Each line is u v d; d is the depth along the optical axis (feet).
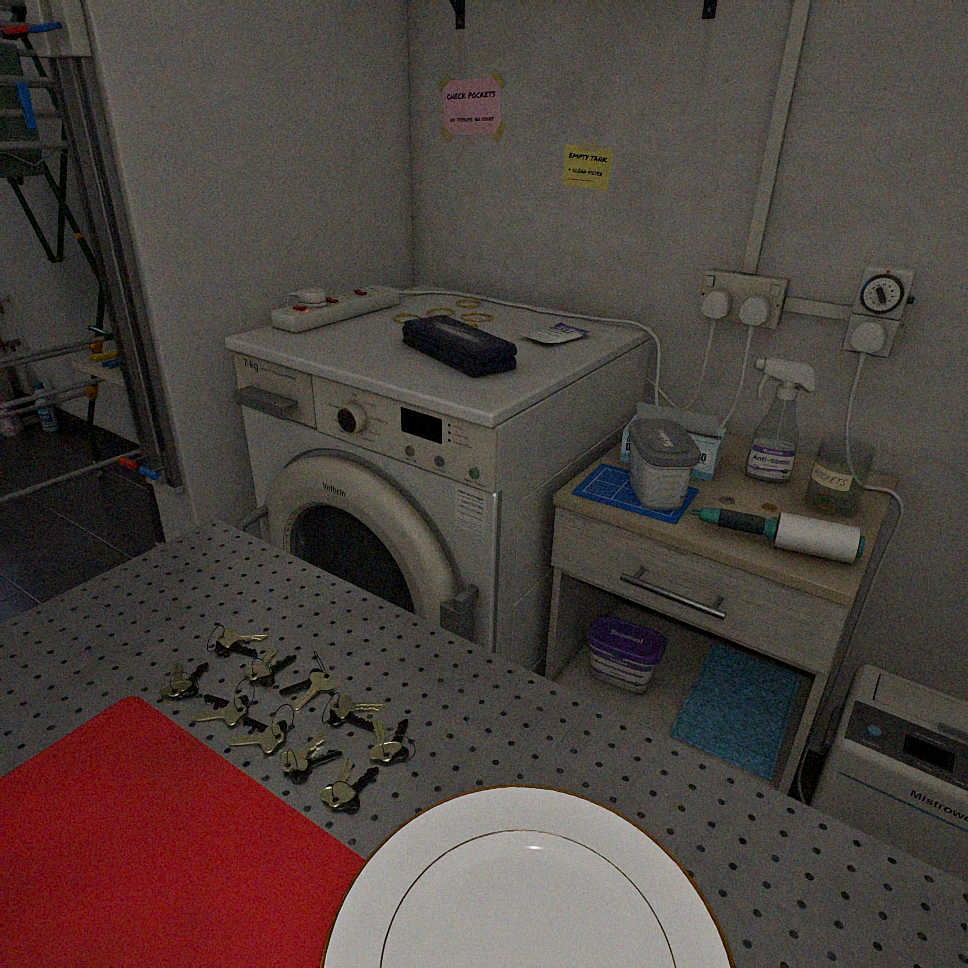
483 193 5.034
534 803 1.822
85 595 2.648
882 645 4.608
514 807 1.812
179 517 4.712
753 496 3.848
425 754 2.035
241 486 4.828
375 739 2.079
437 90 4.931
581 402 3.960
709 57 3.889
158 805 1.861
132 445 9.650
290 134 4.340
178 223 3.909
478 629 3.892
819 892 1.700
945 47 3.312
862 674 3.915
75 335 9.448
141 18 3.448
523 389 3.480
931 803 3.330
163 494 4.718
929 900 1.689
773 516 3.661
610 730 2.131
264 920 1.605
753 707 4.377
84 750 2.012
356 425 3.701
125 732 2.073
